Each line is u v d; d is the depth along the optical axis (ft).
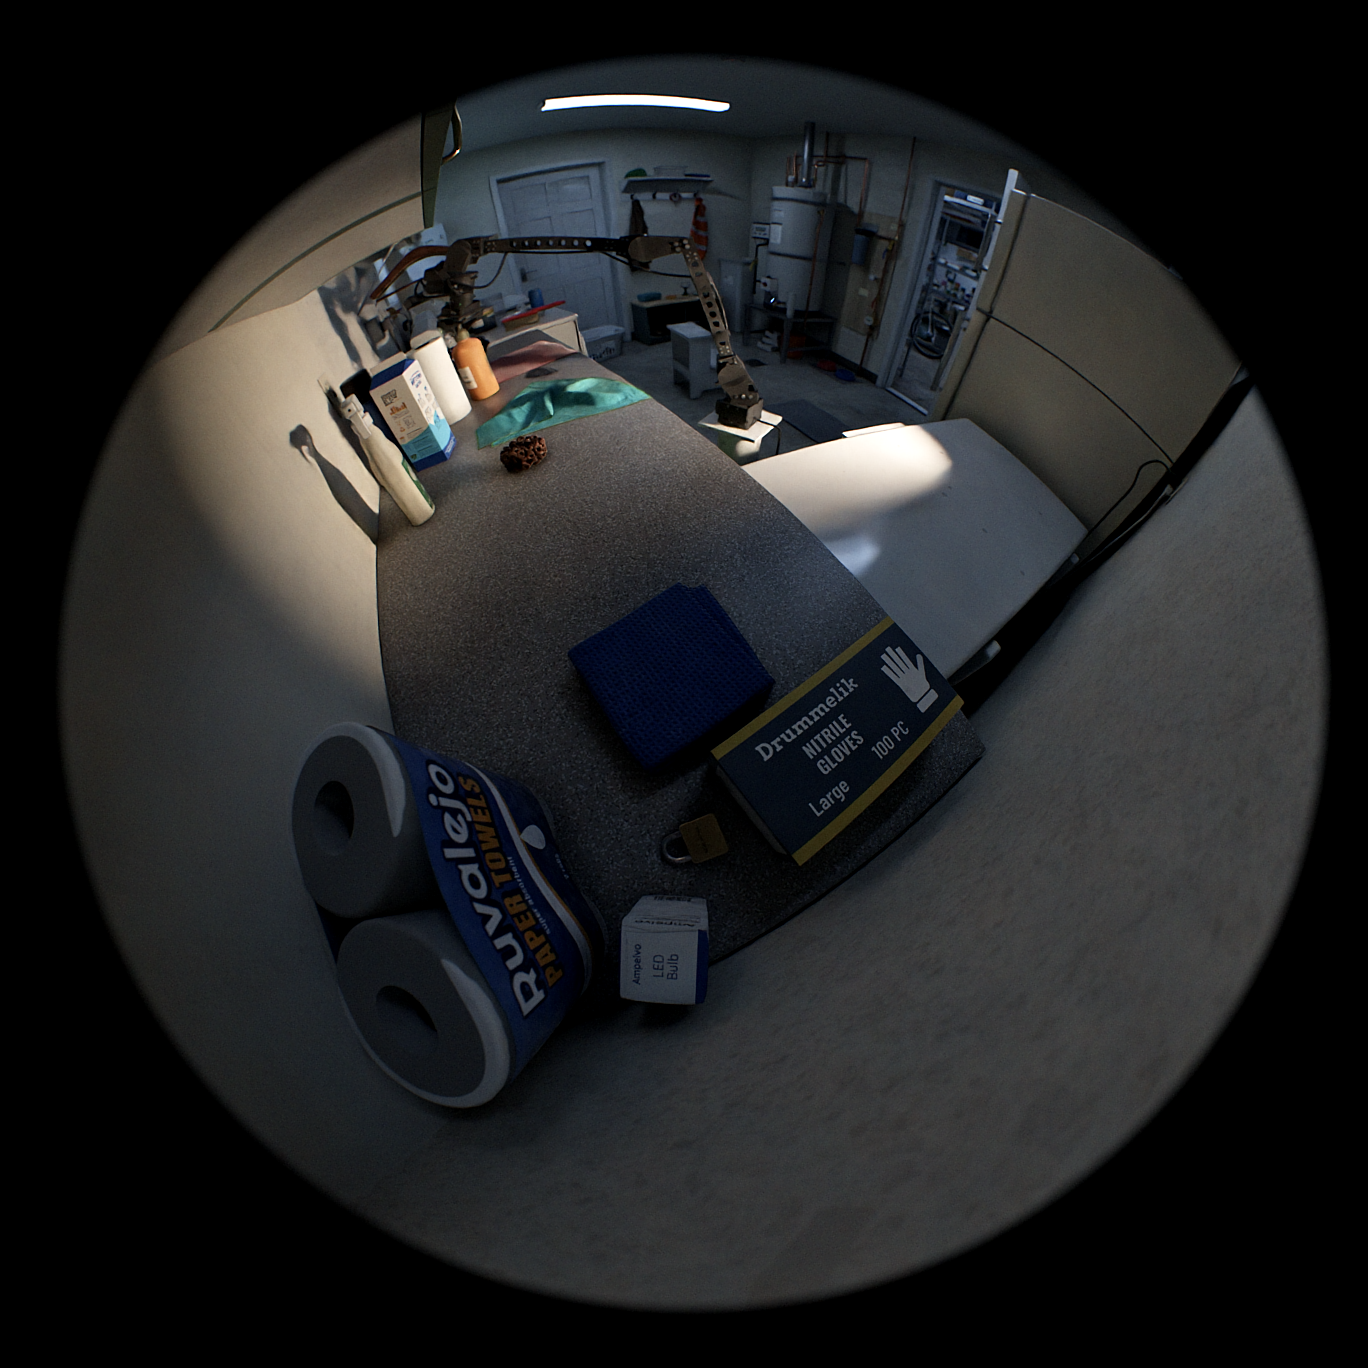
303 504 0.988
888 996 0.419
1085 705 0.756
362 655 1.245
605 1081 0.495
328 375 1.228
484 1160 0.218
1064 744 0.708
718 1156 0.217
